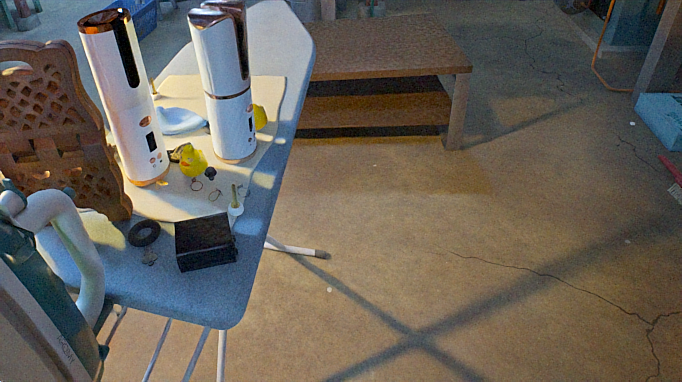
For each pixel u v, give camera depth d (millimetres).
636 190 1597
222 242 542
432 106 1984
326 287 1455
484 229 1554
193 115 871
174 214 650
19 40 527
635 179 1641
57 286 431
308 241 1633
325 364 1243
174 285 543
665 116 1783
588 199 1595
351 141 2111
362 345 1273
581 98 2120
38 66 520
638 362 1124
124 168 718
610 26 2409
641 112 1921
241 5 627
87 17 626
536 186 1687
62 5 5173
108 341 512
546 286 1338
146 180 708
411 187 1787
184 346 1353
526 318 1265
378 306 1369
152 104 678
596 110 2024
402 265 1481
